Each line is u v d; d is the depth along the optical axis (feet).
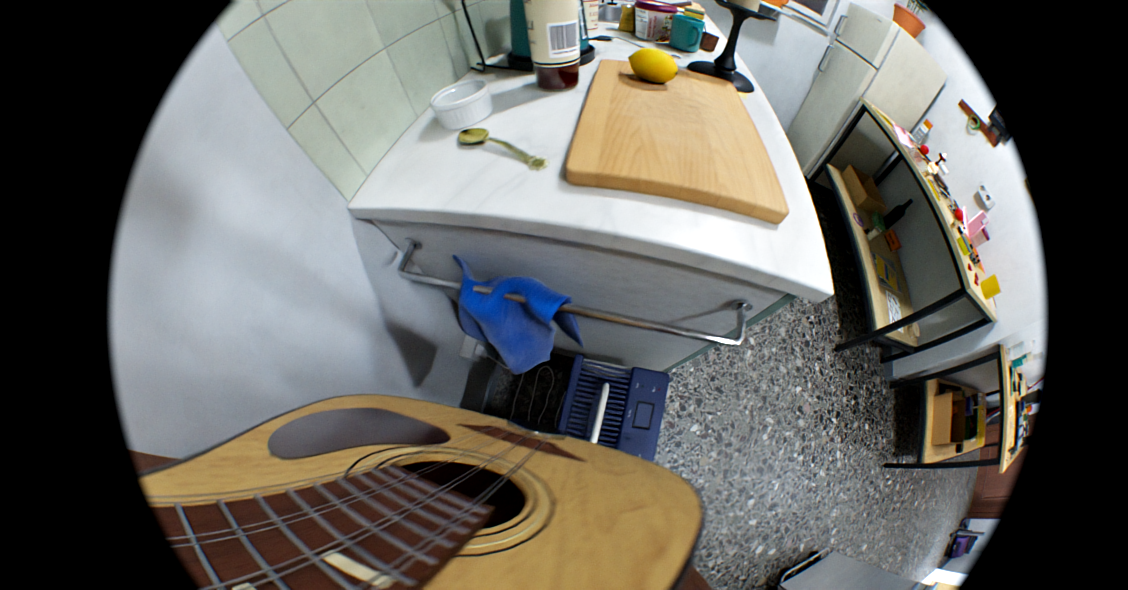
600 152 0.855
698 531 0.333
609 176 0.822
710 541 2.712
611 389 1.942
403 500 0.222
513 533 0.266
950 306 1.780
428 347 1.936
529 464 0.578
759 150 0.885
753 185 0.807
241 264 0.488
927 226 2.252
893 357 3.011
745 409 3.333
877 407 3.081
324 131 0.659
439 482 0.862
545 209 0.859
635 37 1.585
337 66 0.536
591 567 0.222
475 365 2.875
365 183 0.986
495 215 0.865
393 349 1.529
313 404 0.392
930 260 2.262
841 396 3.249
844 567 1.567
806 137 4.301
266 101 0.337
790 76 3.728
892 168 2.882
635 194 0.874
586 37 1.158
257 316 0.594
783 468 2.980
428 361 1.963
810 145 4.196
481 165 0.953
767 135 1.044
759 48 3.457
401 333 1.590
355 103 0.736
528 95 1.151
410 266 1.553
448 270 1.510
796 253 0.792
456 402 2.545
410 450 0.422
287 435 0.229
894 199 3.094
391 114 0.970
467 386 2.753
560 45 0.887
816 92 3.489
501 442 0.711
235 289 0.478
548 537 0.275
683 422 3.330
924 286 2.442
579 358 2.015
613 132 0.898
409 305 1.625
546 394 3.514
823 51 2.628
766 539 2.606
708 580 2.469
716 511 2.869
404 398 0.843
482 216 0.878
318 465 0.219
